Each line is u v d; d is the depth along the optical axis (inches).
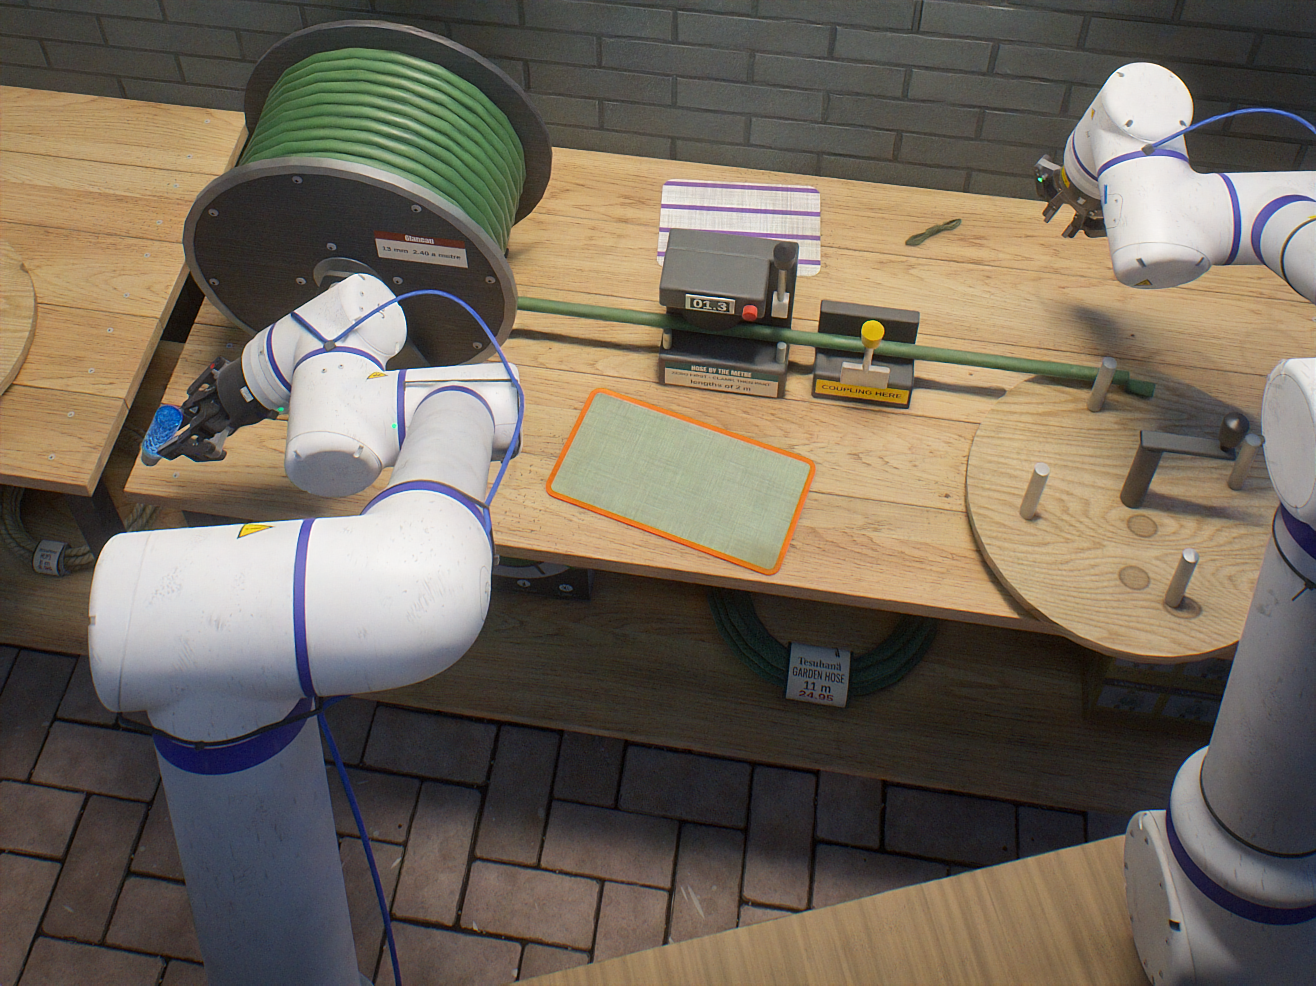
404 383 66.66
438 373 67.48
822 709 97.21
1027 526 77.31
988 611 76.42
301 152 75.78
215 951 48.65
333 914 49.68
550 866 98.66
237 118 99.42
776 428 83.56
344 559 43.96
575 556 78.85
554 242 92.31
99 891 97.99
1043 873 69.27
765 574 77.78
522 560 99.55
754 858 98.84
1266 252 66.24
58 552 103.09
